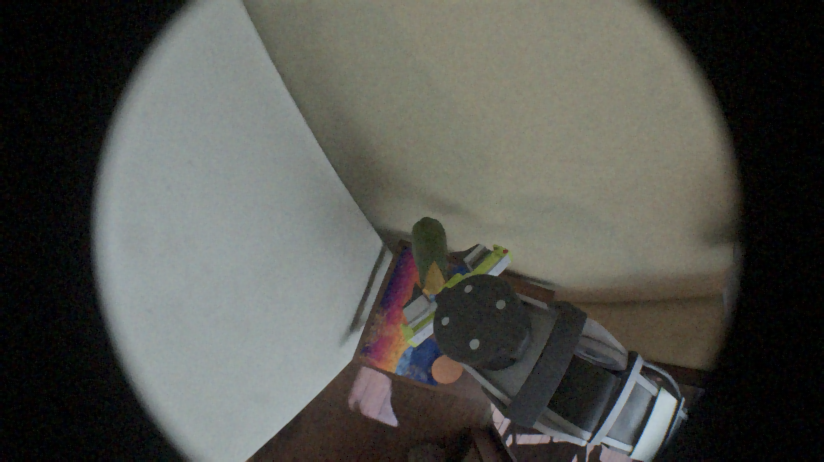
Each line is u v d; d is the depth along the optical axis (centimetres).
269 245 14.1
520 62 7.5
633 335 29.1
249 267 12.1
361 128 19.0
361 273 44.9
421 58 9.6
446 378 40.2
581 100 7.5
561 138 11.0
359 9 6.5
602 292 38.5
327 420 83.6
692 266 9.8
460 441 79.4
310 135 14.6
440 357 42.5
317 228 21.5
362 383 98.6
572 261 29.6
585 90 6.7
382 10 6.5
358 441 78.0
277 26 7.1
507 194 21.0
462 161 19.0
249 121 8.1
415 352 43.4
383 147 21.4
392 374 41.1
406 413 90.3
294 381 22.0
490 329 8.1
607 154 9.5
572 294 53.0
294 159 13.9
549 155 13.1
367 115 16.8
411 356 42.9
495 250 23.0
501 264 21.1
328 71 12.0
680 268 12.0
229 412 8.0
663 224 10.0
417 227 27.3
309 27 7.6
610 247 19.4
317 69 11.8
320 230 22.3
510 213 24.6
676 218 8.2
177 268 5.5
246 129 8.1
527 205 21.2
